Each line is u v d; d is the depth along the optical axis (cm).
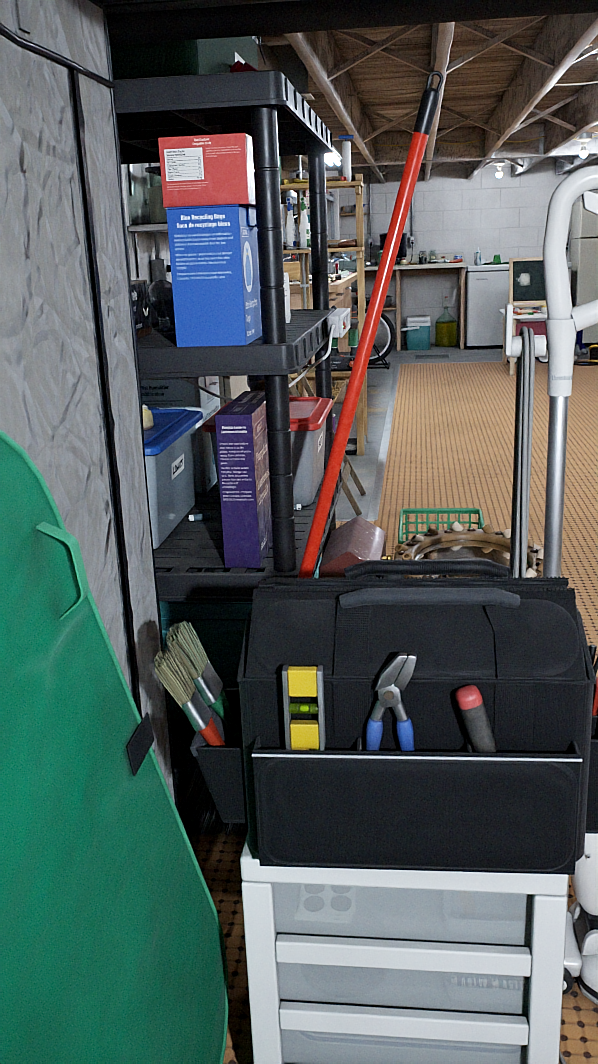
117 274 141.8
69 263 122.6
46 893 85.9
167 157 156.3
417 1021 110.3
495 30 387.7
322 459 239.7
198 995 123.6
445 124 700.8
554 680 95.8
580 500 404.5
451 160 730.5
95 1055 91.7
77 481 125.2
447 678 96.8
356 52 421.2
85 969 91.9
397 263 968.3
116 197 141.0
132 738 110.4
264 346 162.3
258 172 155.6
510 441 526.3
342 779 97.0
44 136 114.5
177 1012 115.2
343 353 515.6
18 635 86.8
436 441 534.0
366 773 96.6
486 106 570.2
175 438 195.0
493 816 96.6
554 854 97.2
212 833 184.6
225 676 202.7
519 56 446.2
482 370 811.2
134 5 161.6
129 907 104.5
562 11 150.5
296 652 99.5
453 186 984.0
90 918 94.4
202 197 157.4
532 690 96.0
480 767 95.2
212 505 223.7
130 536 147.7
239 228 157.5
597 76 503.5
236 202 156.9
